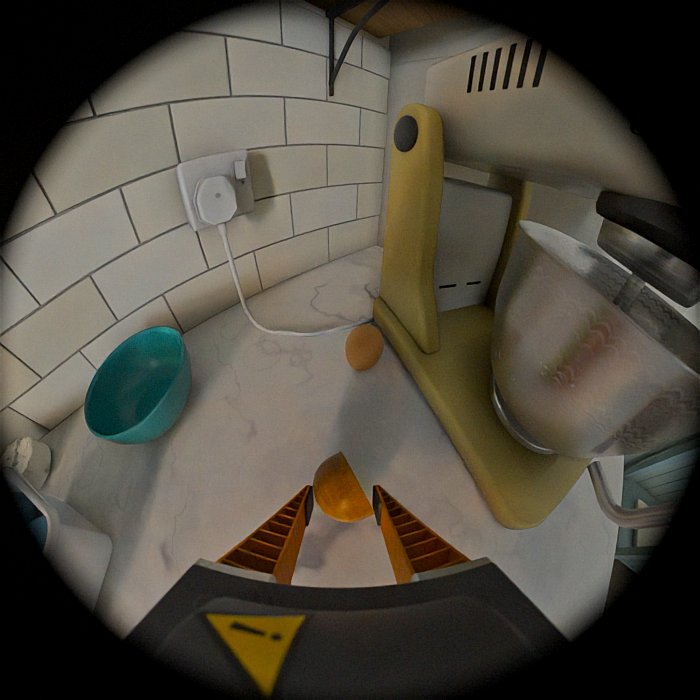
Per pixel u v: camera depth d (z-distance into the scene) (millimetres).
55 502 89
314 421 221
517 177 157
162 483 160
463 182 177
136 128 103
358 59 178
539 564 109
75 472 137
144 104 93
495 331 161
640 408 51
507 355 137
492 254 250
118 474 153
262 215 288
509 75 60
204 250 257
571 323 78
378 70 207
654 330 98
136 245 182
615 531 104
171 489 158
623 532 425
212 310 319
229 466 184
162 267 224
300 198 312
